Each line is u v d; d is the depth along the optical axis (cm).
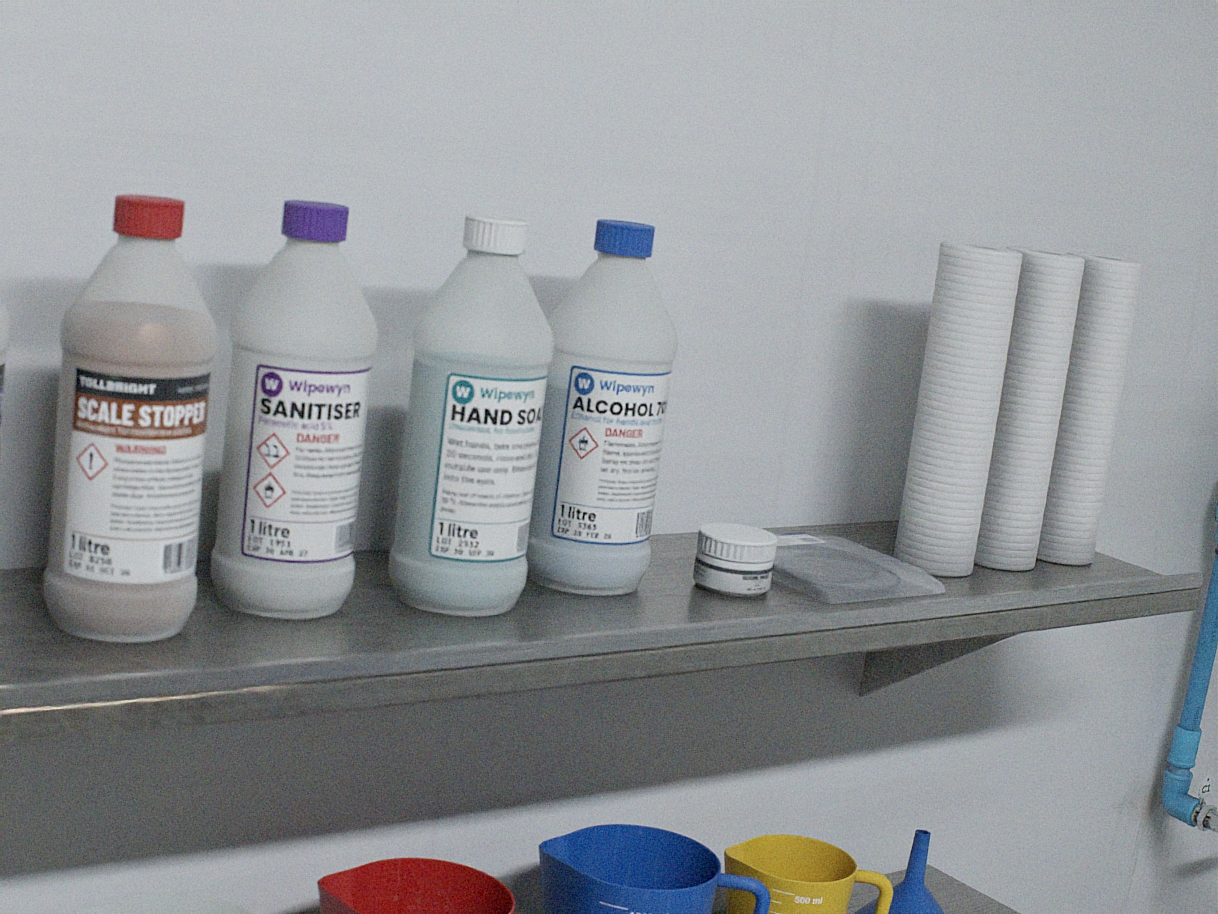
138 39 113.4
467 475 115.9
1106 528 180.7
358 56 122.5
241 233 120.6
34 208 112.0
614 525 125.4
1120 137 169.0
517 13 128.8
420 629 114.5
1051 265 143.2
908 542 144.3
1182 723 191.0
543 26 130.3
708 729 155.2
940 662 156.4
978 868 181.4
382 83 124.0
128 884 126.5
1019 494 146.8
